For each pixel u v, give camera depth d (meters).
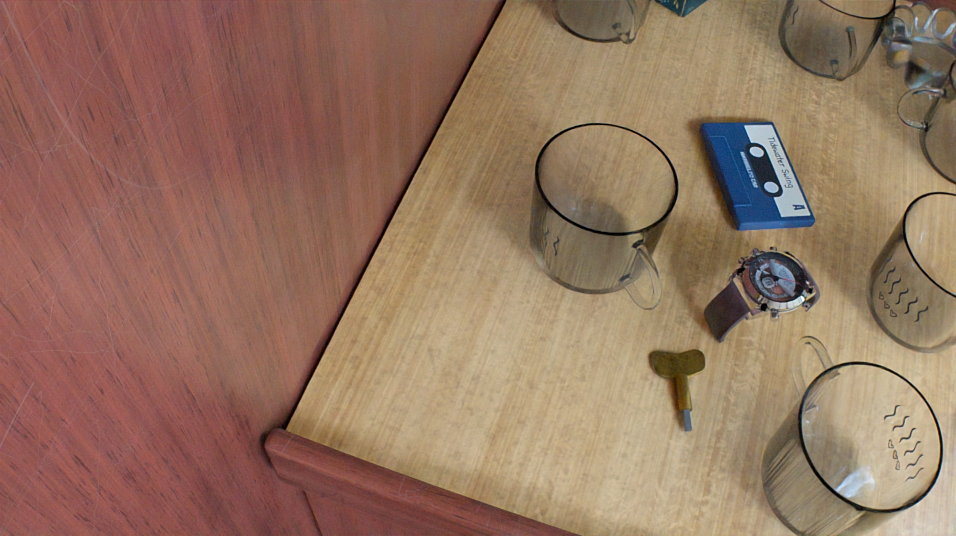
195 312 0.349
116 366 0.298
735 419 0.519
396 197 0.601
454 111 0.655
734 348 0.548
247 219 0.372
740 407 0.524
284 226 0.417
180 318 0.337
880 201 0.625
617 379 0.532
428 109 0.610
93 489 0.304
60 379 0.264
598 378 0.532
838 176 0.637
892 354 0.549
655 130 0.653
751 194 0.608
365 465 0.463
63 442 0.275
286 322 0.461
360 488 0.462
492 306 0.558
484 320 0.552
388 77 0.500
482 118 0.652
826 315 0.565
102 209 0.261
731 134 0.640
